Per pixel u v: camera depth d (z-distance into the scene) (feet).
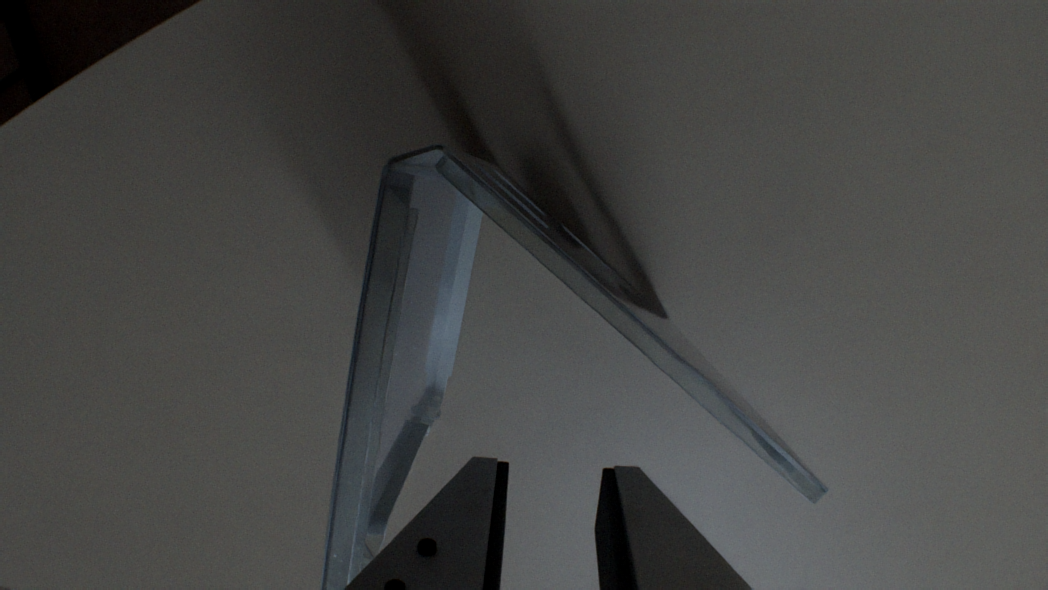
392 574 0.259
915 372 0.959
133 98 0.920
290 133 0.925
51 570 1.053
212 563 1.036
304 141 0.926
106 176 0.939
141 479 1.016
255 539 1.026
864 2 0.877
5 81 3.084
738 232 0.933
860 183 0.918
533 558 1.019
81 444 1.010
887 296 0.942
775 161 0.916
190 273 0.959
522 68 0.904
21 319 0.978
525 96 0.910
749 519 1.001
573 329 0.960
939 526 1.000
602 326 0.958
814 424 0.975
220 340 0.974
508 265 0.947
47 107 0.924
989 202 0.916
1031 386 0.959
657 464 0.989
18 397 1.000
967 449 0.978
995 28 0.875
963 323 0.946
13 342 0.985
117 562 1.044
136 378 0.988
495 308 0.957
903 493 0.991
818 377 0.963
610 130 0.915
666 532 0.298
